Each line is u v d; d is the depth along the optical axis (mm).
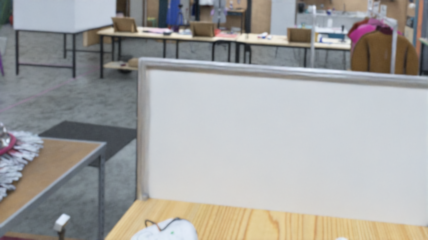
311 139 1769
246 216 1761
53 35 9690
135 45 8922
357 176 1762
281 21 9983
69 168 1865
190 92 1807
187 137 1825
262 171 1803
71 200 2923
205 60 7748
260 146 1795
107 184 3161
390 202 1757
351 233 1678
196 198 1845
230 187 1824
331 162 1768
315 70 1731
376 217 1768
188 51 8536
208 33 6045
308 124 1765
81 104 4958
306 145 1773
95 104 4982
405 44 3360
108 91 5528
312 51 3304
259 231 1662
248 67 1740
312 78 1747
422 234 1694
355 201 1772
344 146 1757
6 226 1455
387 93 1720
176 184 1849
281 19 9979
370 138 1743
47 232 2562
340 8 10603
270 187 1805
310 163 1778
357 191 1767
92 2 6437
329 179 1776
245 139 1799
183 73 1803
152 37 6028
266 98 1774
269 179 1803
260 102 1778
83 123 4347
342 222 1750
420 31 7658
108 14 6967
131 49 8462
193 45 9254
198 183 1838
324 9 10432
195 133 1820
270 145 1790
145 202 1830
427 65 7378
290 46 5865
